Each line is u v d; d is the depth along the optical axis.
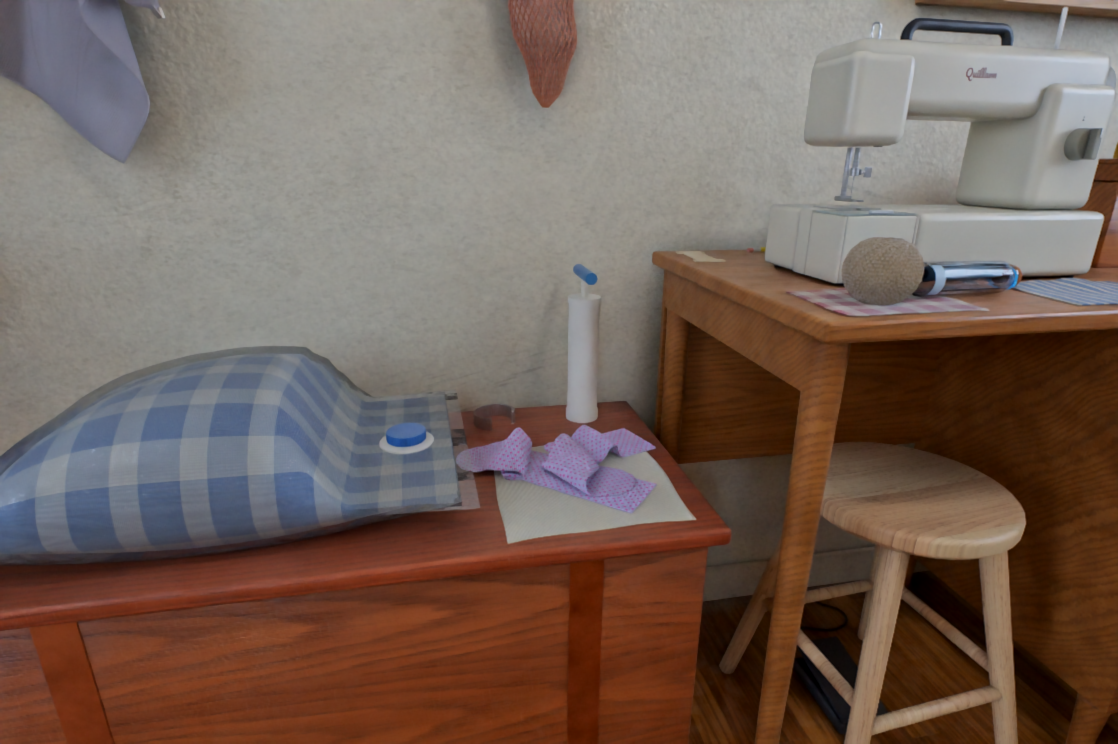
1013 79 0.727
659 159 0.996
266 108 0.862
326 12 0.840
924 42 0.699
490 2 0.876
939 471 0.929
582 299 0.899
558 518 0.698
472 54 0.892
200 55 0.826
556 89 0.879
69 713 0.614
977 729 1.016
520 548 0.644
